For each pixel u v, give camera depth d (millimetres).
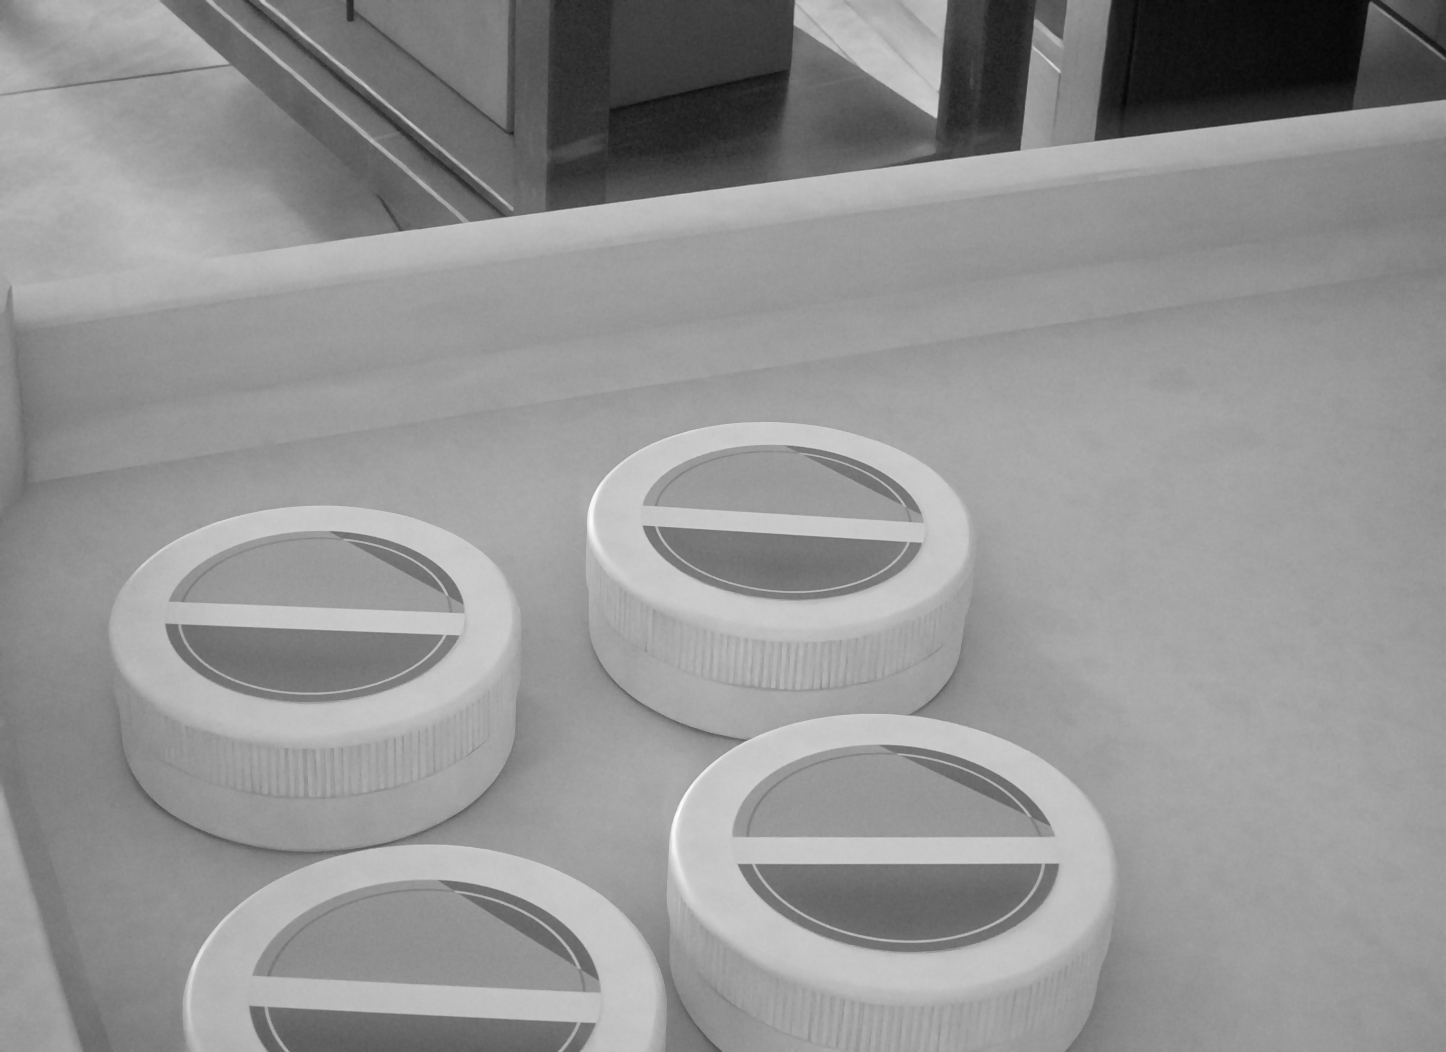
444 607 368
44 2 2291
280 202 2026
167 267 428
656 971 315
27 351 415
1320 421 450
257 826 353
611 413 442
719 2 1658
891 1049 317
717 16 1662
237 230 1990
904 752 348
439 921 319
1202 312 476
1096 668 394
